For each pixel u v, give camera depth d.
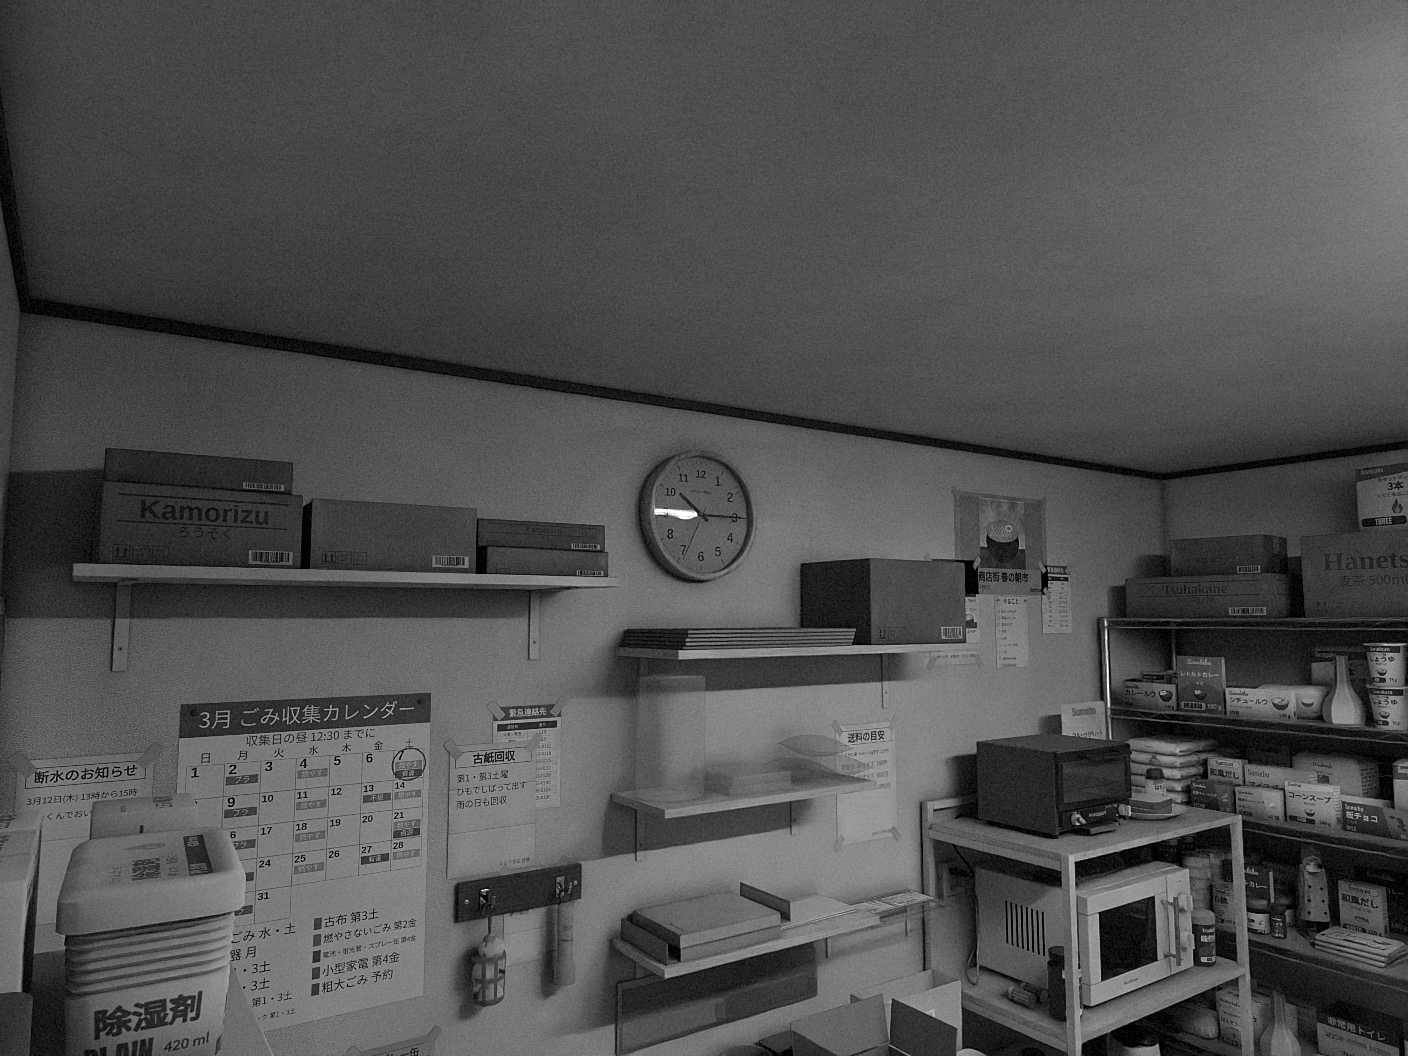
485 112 0.939
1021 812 2.352
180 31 0.808
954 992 2.286
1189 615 2.805
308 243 1.265
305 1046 1.626
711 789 2.032
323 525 1.503
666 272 1.373
